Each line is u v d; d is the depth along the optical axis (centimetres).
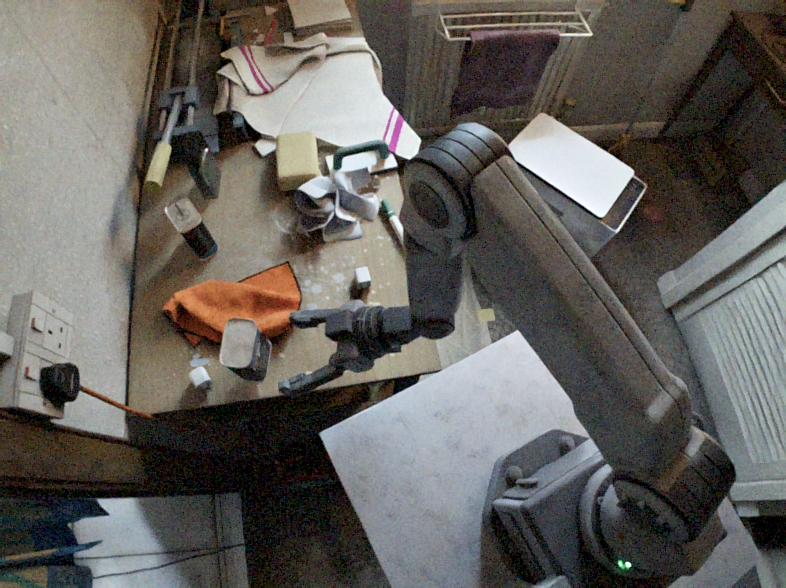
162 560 129.1
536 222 27.9
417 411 69.0
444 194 28.2
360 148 87.2
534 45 122.2
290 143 89.6
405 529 61.9
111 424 67.2
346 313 55.0
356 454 66.3
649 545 34.4
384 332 53.6
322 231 82.0
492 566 59.7
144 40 100.3
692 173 195.0
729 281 132.7
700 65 163.2
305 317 64.2
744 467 131.4
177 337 77.1
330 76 103.4
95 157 73.4
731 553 58.9
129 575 126.6
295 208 88.3
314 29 110.0
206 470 101.1
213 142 93.1
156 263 83.2
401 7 128.4
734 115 189.1
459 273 42.1
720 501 28.9
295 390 58.1
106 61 79.6
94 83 74.4
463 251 39.1
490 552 60.5
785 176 167.5
